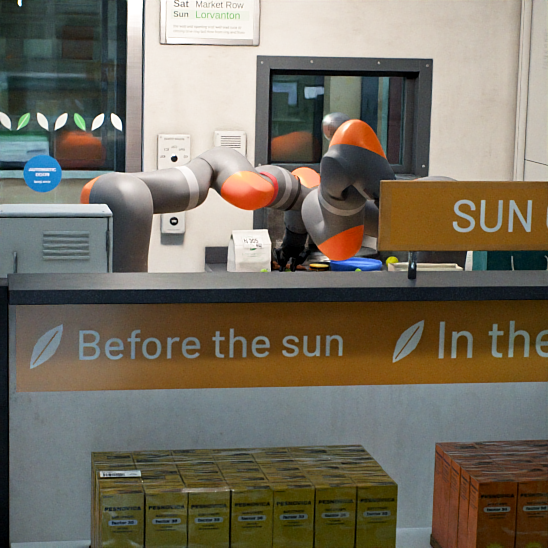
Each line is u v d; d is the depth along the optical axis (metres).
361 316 2.142
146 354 2.095
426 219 2.159
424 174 5.525
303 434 2.155
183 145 5.322
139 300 2.039
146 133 5.326
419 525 2.208
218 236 5.430
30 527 2.105
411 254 2.165
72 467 2.102
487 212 2.174
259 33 5.331
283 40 5.360
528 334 2.191
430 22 5.445
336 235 4.214
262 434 2.144
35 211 3.676
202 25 5.293
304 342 2.133
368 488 1.897
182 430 2.122
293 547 1.892
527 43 5.477
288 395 2.141
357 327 2.143
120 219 4.361
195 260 5.429
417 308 2.155
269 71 5.364
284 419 2.146
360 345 2.148
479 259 4.221
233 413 2.131
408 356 2.164
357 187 3.973
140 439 2.113
